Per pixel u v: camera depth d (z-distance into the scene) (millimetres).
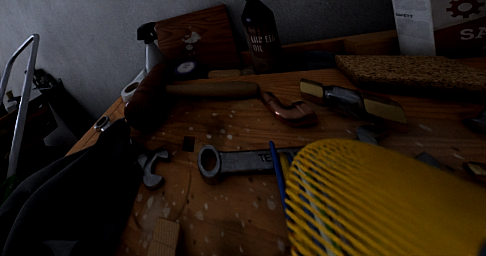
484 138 117
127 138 191
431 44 205
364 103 149
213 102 243
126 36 574
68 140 882
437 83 150
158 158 175
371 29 333
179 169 159
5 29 876
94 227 126
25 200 132
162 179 152
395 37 254
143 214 132
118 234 124
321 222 86
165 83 275
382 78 172
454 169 106
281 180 107
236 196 126
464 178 101
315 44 334
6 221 120
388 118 135
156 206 134
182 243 108
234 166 141
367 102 148
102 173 165
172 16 489
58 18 689
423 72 162
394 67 179
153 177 154
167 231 110
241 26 426
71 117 730
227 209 120
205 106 239
